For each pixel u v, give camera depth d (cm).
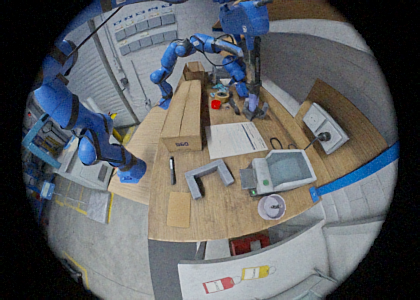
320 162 30.9
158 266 61.3
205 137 50.7
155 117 84.9
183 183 37.5
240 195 34.5
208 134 51.8
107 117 30.9
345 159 18.8
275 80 58.5
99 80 95.0
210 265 21.9
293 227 40.0
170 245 78.4
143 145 66.1
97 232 68.4
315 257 15.9
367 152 10.2
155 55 100.9
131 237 77.3
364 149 11.3
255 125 55.9
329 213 24.8
